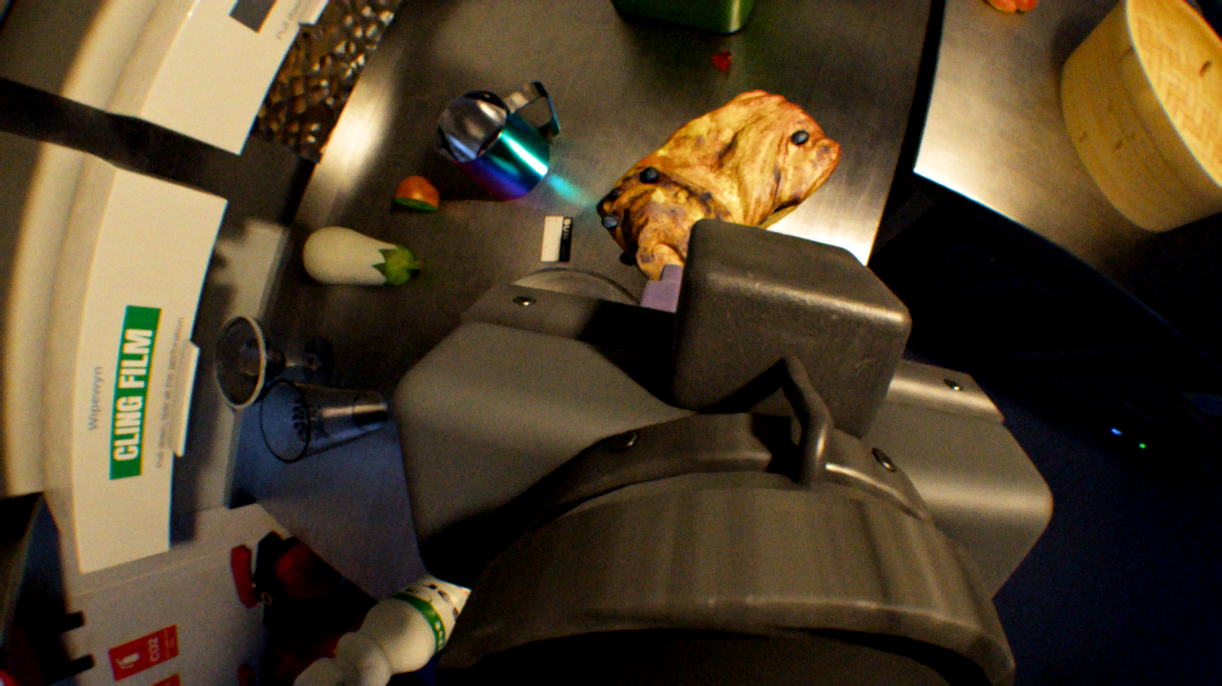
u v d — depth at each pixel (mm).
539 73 549
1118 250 368
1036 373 932
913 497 52
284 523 647
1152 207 310
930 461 64
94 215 195
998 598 1145
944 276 897
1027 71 392
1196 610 849
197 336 501
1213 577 833
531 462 68
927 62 1020
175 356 277
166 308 258
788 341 62
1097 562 1044
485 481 71
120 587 426
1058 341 755
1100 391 747
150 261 234
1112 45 257
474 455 69
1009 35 395
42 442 232
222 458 596
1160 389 525
